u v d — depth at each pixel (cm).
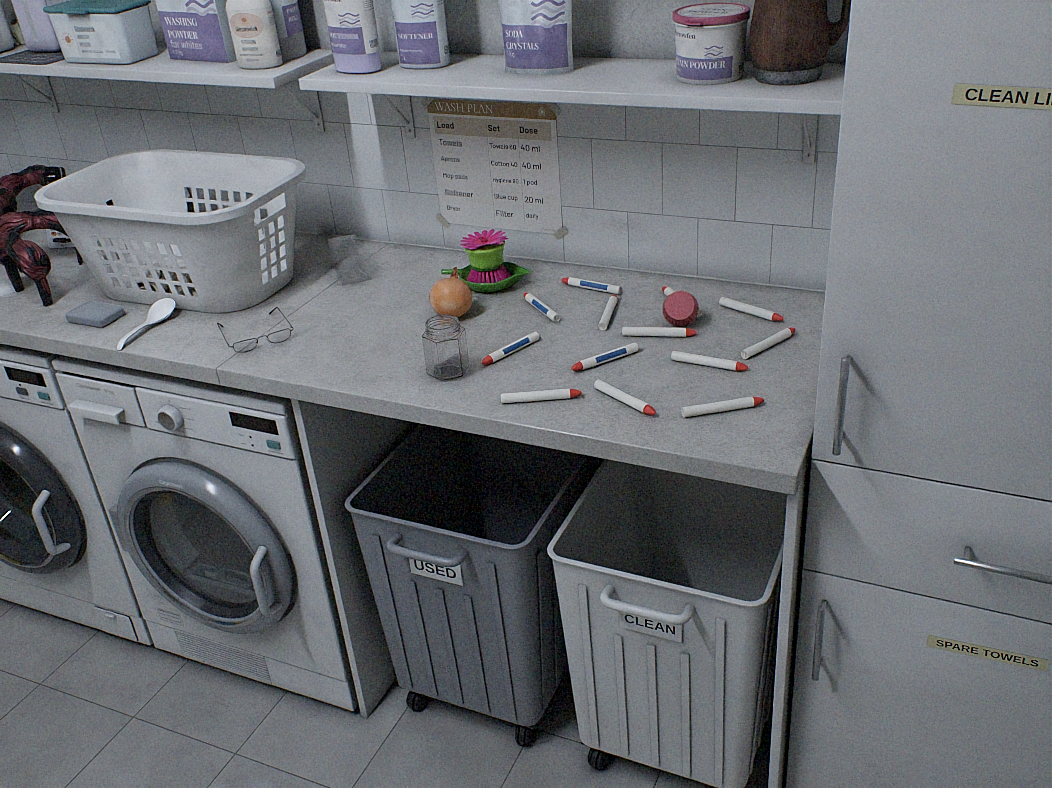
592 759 215.5
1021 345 133.5
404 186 230.5
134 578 244.4
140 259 237.3
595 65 191.1
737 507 224.9
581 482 215.2
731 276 207.7
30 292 229.0
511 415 169.4
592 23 194.5
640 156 203.0
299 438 198.2
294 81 228.8
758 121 189.9
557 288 211.2
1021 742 165.4
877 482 152.5
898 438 147.5
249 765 225.6
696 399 169.5
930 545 154.2
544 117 207.4
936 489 149.0
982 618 156.8
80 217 208.1
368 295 215.0
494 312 203.6
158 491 221.8
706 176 199.4
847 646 170.5
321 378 185.1
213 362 193.6
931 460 147.1
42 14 230.6
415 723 232.1
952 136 124.4
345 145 231.7
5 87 267.6
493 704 219.5
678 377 176.2
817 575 165.8
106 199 228.9
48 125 268.0
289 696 242.0
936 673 165.6
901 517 153.8
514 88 180.9
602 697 202.6
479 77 189.7
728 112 191.4
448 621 210.0
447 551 198.5
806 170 190.7
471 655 213.4
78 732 237.7
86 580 254.1
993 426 140.6
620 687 197.9
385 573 209.8
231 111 240.5
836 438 147.1
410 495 228.1
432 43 195.6
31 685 251.8
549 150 210.6
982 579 153.4
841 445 152.0
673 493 230.4
